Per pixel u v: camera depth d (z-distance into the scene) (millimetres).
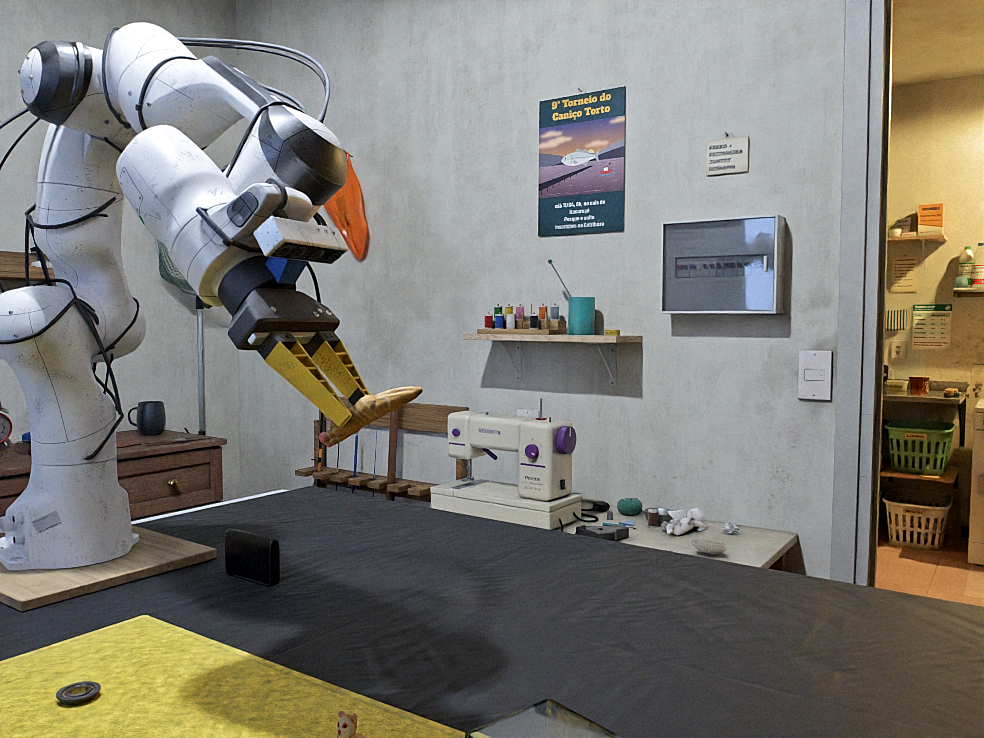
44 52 941
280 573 1099
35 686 740
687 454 2108
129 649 828
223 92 836
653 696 741
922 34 3901
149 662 797
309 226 677
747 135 1982
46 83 938
